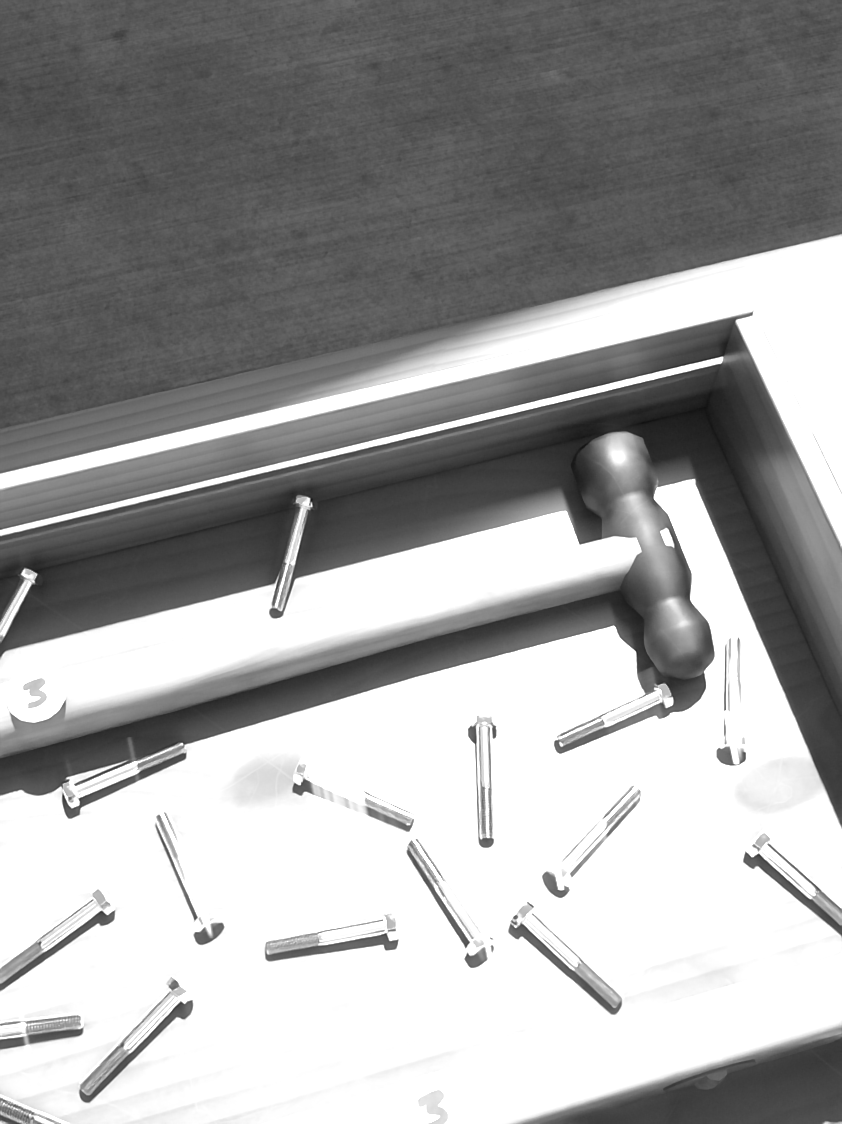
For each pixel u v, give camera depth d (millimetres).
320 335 1165
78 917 503
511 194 1231
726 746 530
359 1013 494
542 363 540
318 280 1190
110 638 559
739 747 530
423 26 1323
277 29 1322
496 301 1179
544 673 552
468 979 499
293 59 1305
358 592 568
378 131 1265
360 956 503
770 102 1278
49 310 1177
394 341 637
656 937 506
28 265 1198
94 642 558
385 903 512
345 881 515
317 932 502
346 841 522
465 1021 493
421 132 1264
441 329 640
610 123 1268
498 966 501
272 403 623
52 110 1278
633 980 499
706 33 1318
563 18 1327
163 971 501
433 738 540
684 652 529
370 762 536
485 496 588
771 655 555
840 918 503
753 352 540
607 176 1240
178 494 555
